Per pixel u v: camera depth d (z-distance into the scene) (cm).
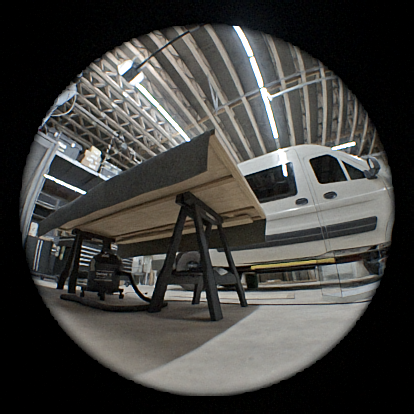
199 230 100.4
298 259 229.7
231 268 124.0
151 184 73.9
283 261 239.5
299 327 54.3
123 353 34.7
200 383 24.0
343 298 86.2
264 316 78.5
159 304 96.6
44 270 278.1
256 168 324.0
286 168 289.7
